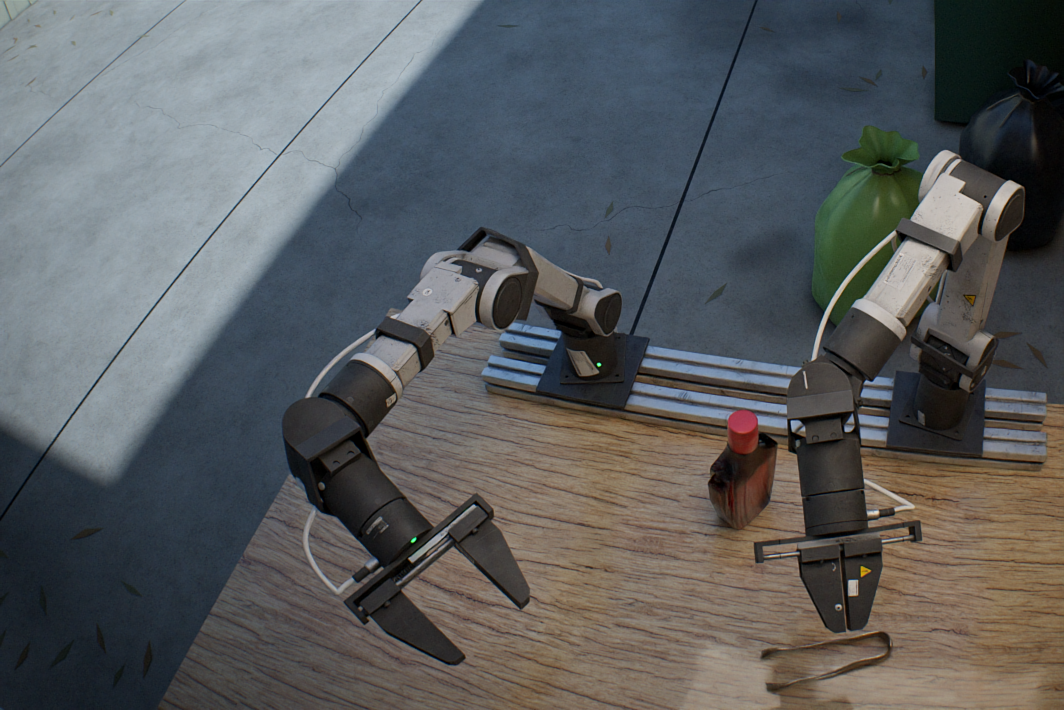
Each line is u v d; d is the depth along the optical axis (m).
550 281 1.021
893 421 1.121
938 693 0.843
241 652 0.915
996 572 0.962
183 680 0.871
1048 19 2.747
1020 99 2.442
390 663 0.918
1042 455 1.050
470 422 1.227
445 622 0.967
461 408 1.248
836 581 0.713
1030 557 0.970
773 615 0.956
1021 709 0.806
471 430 1.215
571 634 0.952
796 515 1.069
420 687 0.892
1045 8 2.725
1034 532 0.998
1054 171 2.411
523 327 1.319
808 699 0.860
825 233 2.274
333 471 0.662
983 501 1.049
